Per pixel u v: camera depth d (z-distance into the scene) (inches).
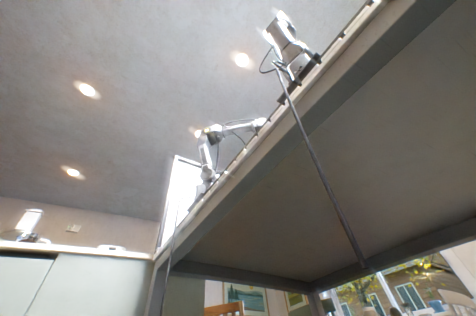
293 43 25.67
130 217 145.53
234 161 24.97
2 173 111.94
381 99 19.69
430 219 34.82
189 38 75.35
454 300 58.46
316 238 37.77
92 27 72.34
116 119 94.97
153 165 115.16
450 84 19.28
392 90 19.18
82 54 77.41
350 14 74.55
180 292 41.74
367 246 40.72
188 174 55.90
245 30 74.81
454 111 21.21
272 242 37.94
